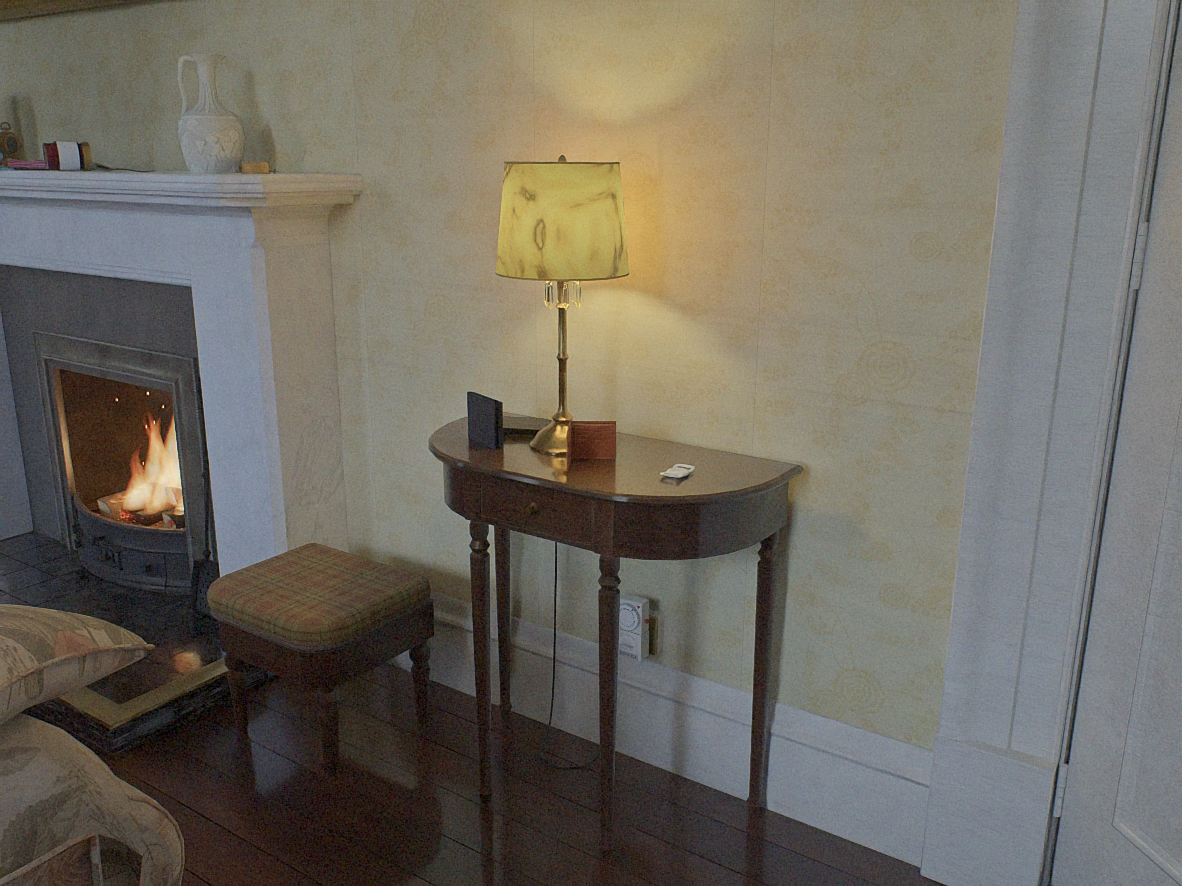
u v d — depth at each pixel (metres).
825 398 1.867
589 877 1.907
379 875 1.908
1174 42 1.489
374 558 2.686
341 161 2.438
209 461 2.634
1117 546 1.612
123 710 2.304
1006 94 1.586
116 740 2.273
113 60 2.860
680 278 1.984
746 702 2.098
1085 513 1.637
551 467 1.857
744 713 2.099
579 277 1.791
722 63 1.840
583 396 2.180
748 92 1.824
